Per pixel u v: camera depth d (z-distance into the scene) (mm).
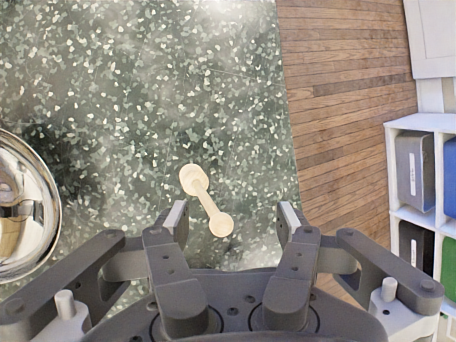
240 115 239
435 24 1585
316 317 65
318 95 1385
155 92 200
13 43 140
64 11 160
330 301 72
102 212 173
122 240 90
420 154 1446
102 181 175
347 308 69
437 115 1635
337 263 112
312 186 1359
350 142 1496
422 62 1706
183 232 126
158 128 201
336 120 1445
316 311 67
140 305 59
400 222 1662
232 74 236
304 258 87
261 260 246
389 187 1664
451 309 1320
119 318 52
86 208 166
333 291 1431
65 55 162
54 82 157
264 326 59
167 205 202
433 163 1726
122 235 92
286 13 1291
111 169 179
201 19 220
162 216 125
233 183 234
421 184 1458
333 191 1431
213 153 225
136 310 56
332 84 1433
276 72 259
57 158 157
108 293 78
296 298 63
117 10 183
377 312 74
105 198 175
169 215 120
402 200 1619
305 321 62
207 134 223
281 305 59
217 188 226
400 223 1658
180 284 62
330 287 1419
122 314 54
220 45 230
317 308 68
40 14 150
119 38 184
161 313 52
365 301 94
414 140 1488
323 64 1404
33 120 148
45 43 153
